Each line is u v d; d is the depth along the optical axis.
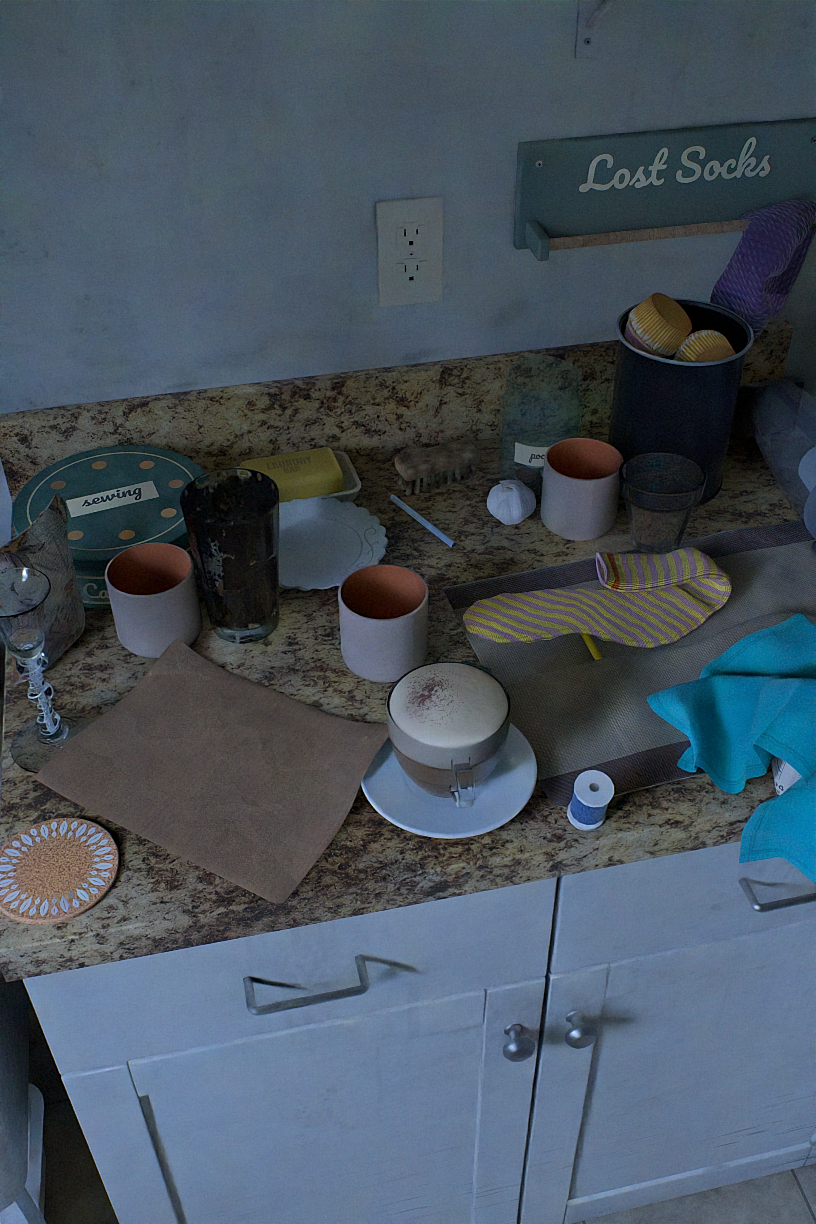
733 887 1.103
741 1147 1.507
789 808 0.974
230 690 1.094
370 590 1.122
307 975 1.042
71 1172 1.683
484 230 1.261
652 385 1.215
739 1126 1.464
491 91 1.170
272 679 1.107
